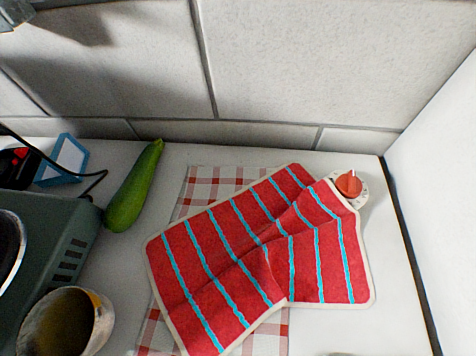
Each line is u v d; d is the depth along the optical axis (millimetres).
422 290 262
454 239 224
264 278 250
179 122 390
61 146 339
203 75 296
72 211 258
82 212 268
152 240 305
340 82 278
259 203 329
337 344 224
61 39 261
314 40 235
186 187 355
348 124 343
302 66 266
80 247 266
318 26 221
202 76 296
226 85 307
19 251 225
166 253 290
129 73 302
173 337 234
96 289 269
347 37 226
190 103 344
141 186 323
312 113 334
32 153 394
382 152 391
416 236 287
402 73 252
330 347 223
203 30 241
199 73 292
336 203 295
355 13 204
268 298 247
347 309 244
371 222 306
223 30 238
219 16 225
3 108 404
